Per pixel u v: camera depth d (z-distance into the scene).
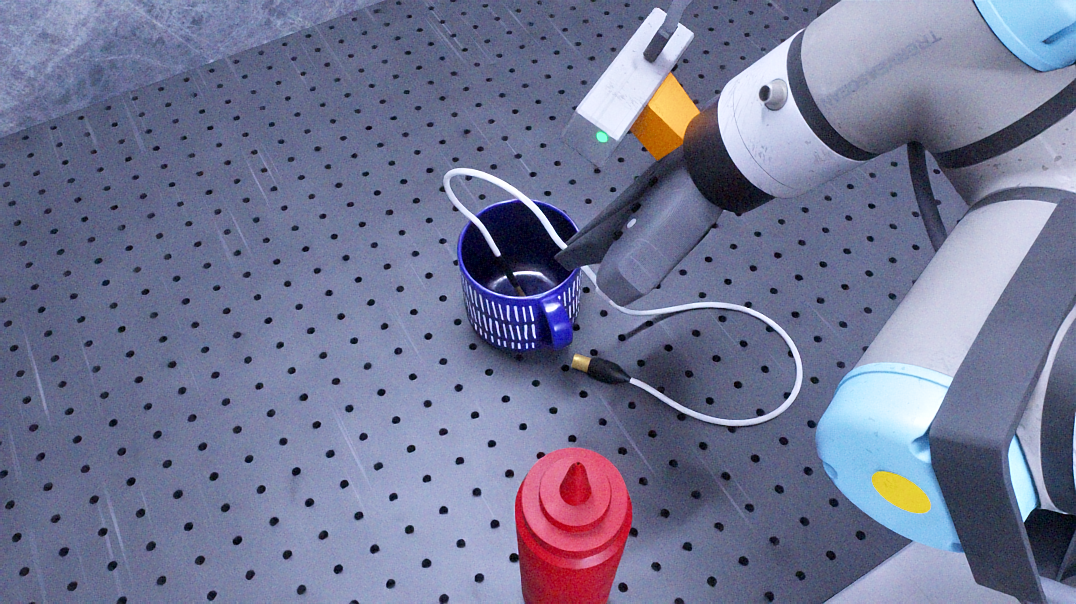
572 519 0.335
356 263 0.632
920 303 0.254
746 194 0.363
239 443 0.548
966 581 0.473
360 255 0.636
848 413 0.235
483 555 0.503
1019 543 0.214
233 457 0.542
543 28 0.789
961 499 0.218
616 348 0.585
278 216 0.660
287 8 0.768
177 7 0.711
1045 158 0.268
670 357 0.580
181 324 0.603
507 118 0.719
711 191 0.371
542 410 0.558
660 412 0.556
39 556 0.507
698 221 0.370
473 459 0.539
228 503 0.524
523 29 0.788
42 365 0.585
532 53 0.768
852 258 0.626
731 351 0.582
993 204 0.275
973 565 0.235
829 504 0.517
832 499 0.522
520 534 0.358
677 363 0.577
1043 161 0.269
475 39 0.781
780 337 0.588
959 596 0.468
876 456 0.234
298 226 0.654
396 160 0.693
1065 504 0.217
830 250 0.631
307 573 0.498
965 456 0.208
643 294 0.375
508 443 0.545
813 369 0.572
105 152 0.704
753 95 0.331
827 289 0.610
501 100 0.732
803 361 0.576
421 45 0.777
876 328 0.590
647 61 0.377
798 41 0.317
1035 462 0.214
